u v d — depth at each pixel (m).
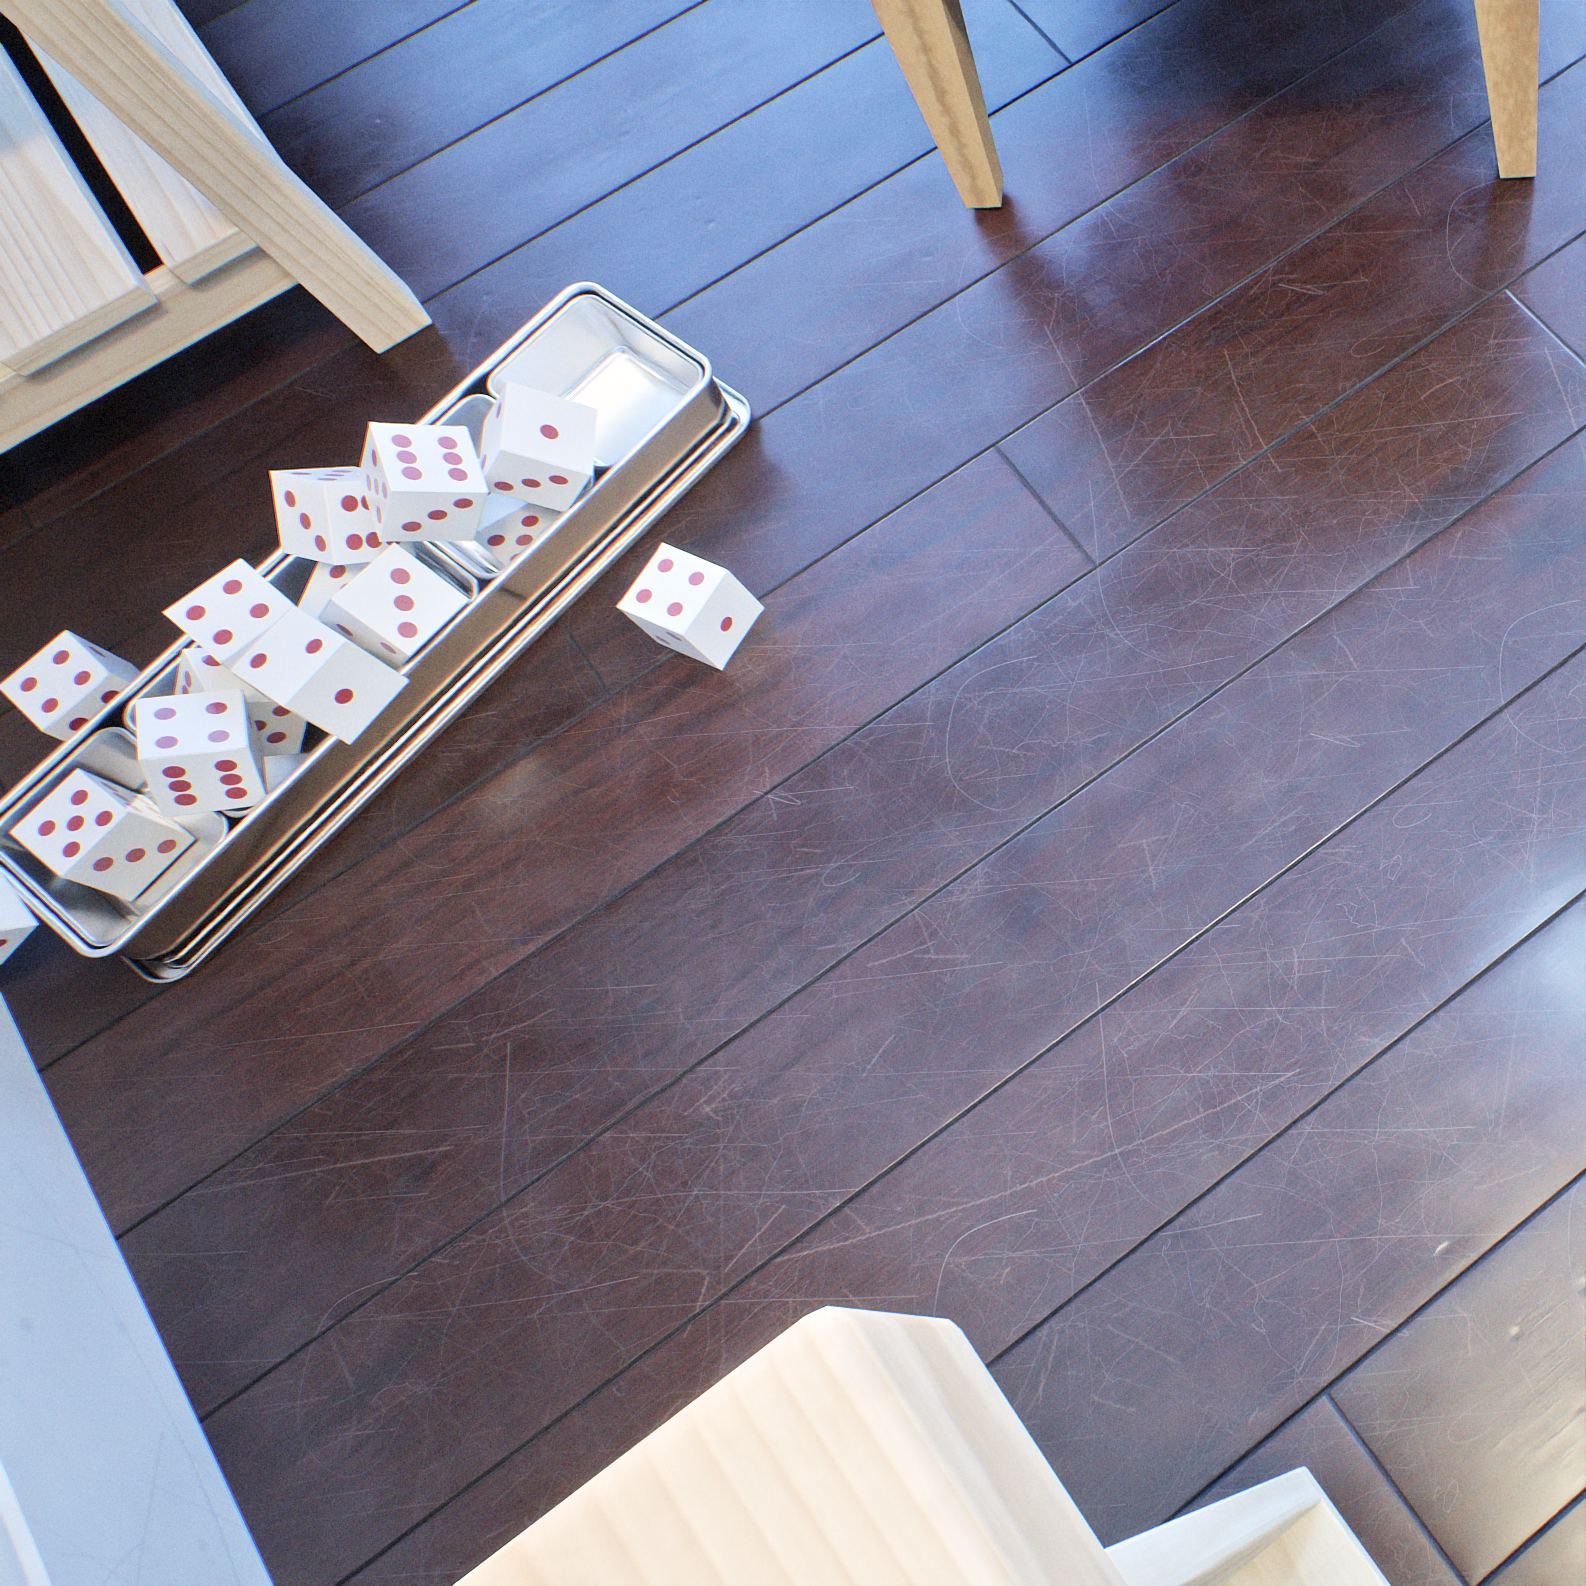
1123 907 0.932
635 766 0.980
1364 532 1.019
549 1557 0.152
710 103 1.178
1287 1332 0.841
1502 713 0.968
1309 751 0.964
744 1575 0.151
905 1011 0.915
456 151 1.171
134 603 1.039
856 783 0.969
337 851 0.967
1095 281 1.102
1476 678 0.977
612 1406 0.842
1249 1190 0.869
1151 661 0.991
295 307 1.124
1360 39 1.175
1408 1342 0.836
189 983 0.940
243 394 1.098
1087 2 1.199
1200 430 1.053
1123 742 0.972
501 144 1.172
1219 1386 0.832
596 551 1.025
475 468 0.939
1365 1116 0.881
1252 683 0.983
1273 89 1.160
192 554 1.051
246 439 1.084
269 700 0.945
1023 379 1.074
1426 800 0.949
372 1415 0.845
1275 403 1.058
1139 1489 0.816
